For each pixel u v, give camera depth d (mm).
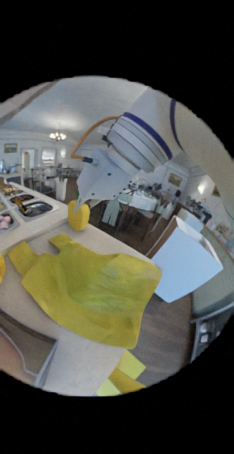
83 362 67
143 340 486
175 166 3446
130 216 2510
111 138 86
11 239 207
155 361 276
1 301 107
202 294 603
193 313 574
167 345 383
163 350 351
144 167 98
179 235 519
